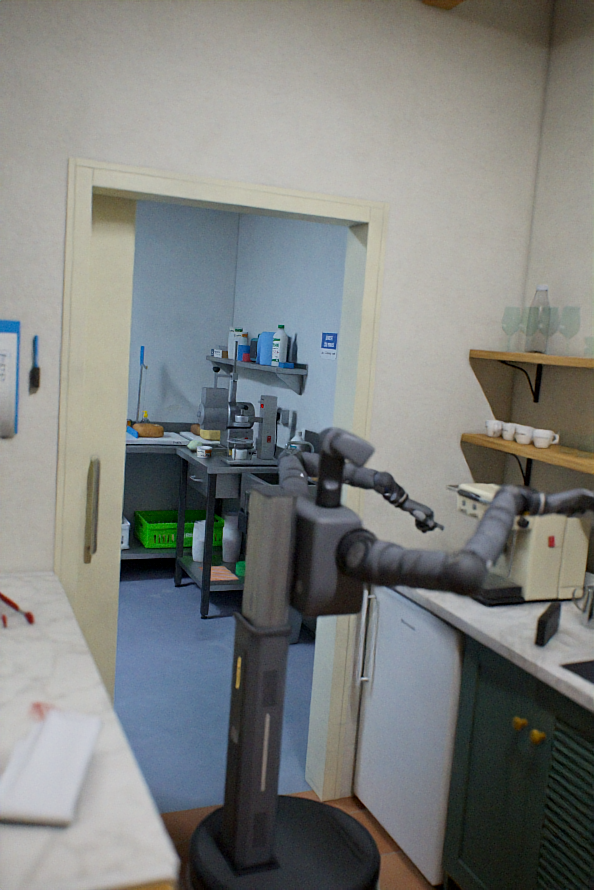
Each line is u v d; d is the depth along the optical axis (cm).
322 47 263.5
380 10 268.9
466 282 296.1
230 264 606.4
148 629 464.3
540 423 296.0
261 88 258.2
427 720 259.1
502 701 227.4
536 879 212.5
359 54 268.5
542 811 210.5
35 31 231.9
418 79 277.5
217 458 503.2
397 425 294.2
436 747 254.2
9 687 174.8
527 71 292.7
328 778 304.6
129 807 134.8
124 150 245.6
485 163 291.8
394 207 281.2
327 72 265.4
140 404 596.8
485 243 296.6
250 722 216.3
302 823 245.0
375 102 273.0
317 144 267.7
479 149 290.1
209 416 518.3
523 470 304.3
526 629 234.9
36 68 233.4
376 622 290.4
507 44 288.1
